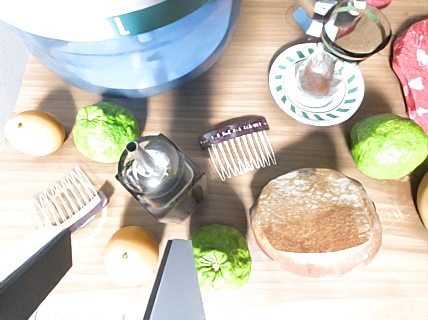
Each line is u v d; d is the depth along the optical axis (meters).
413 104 0.272
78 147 0.233
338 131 0.278
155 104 0.289
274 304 0.229
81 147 0.227
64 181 0.258
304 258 0.171
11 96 0.416
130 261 0.194
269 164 0.265
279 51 0.309
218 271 0.176
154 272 0.237
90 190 0.260
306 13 0.291
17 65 0.425
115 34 0.177
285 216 0.198
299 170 0.228
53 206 0.255
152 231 0.248
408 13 0.325
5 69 0.402
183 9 0.180
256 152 0.271
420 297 0.230
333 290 0.232
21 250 0.070
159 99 0.290
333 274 0.173
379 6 0.262
